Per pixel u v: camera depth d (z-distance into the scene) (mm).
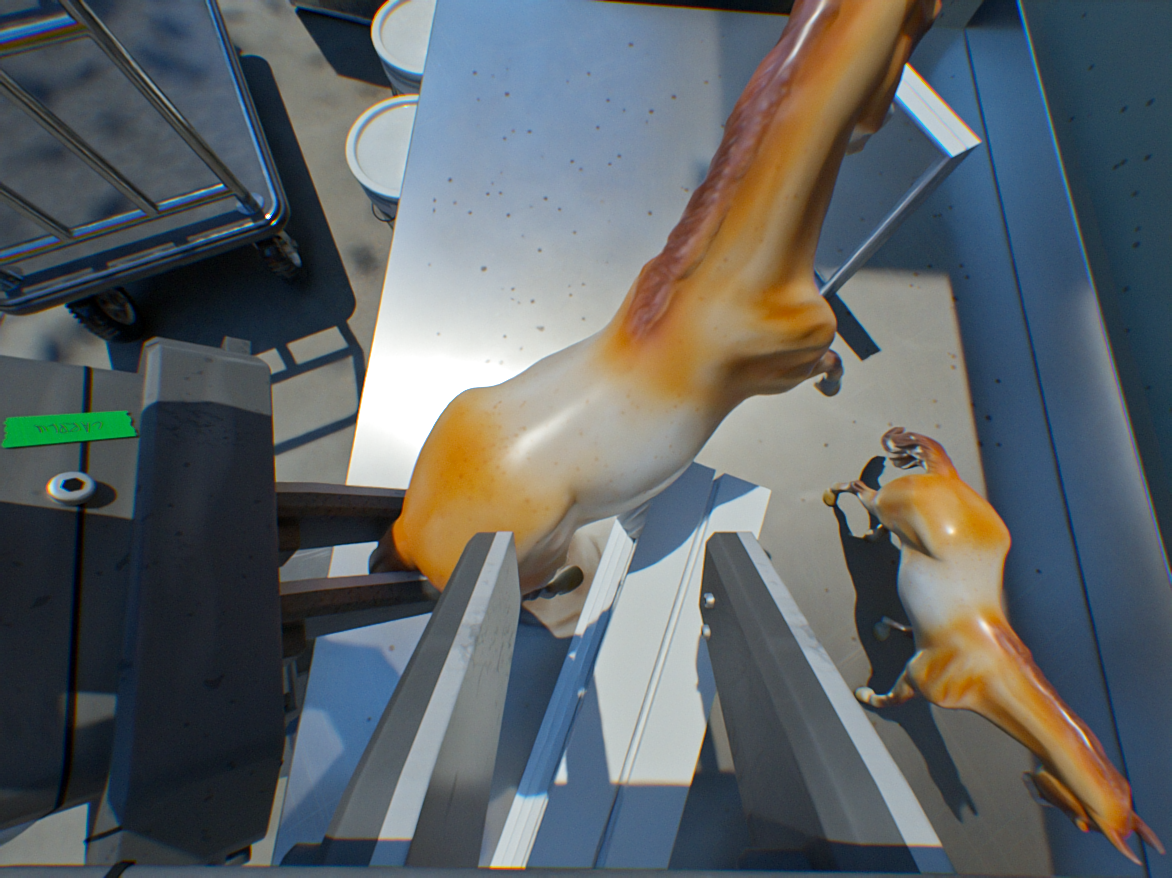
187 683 87
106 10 1284
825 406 420
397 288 436
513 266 446
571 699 337
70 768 76
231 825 89
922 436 316
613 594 357
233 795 88
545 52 519
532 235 456
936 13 97
